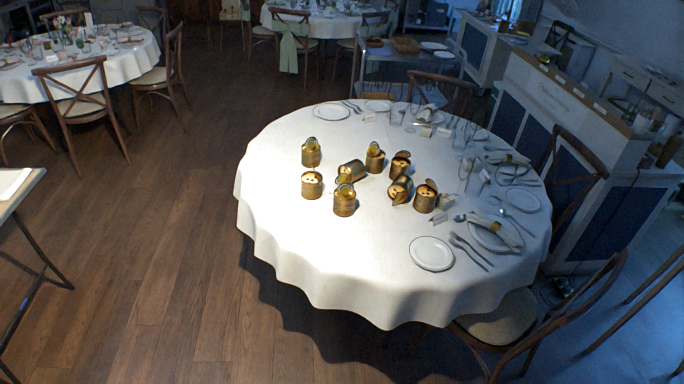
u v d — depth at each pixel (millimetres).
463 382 1645
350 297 1232
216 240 2239
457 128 2007
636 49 3645
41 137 3025
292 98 3941
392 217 1380
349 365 1681
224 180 2719
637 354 1778
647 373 1689
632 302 2061
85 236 2164
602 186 1714
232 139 3187
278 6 4172
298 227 1301
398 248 1257
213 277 2018
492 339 1302
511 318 1372
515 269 1237
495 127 2770
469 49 4580
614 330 1647
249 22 4206
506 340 1304
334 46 5573
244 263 2116
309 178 1419
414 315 1243
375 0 6132
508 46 3964
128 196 2493
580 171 1867
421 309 1222
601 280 2193
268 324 1819
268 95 3963
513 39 3674
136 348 1644
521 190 1561
